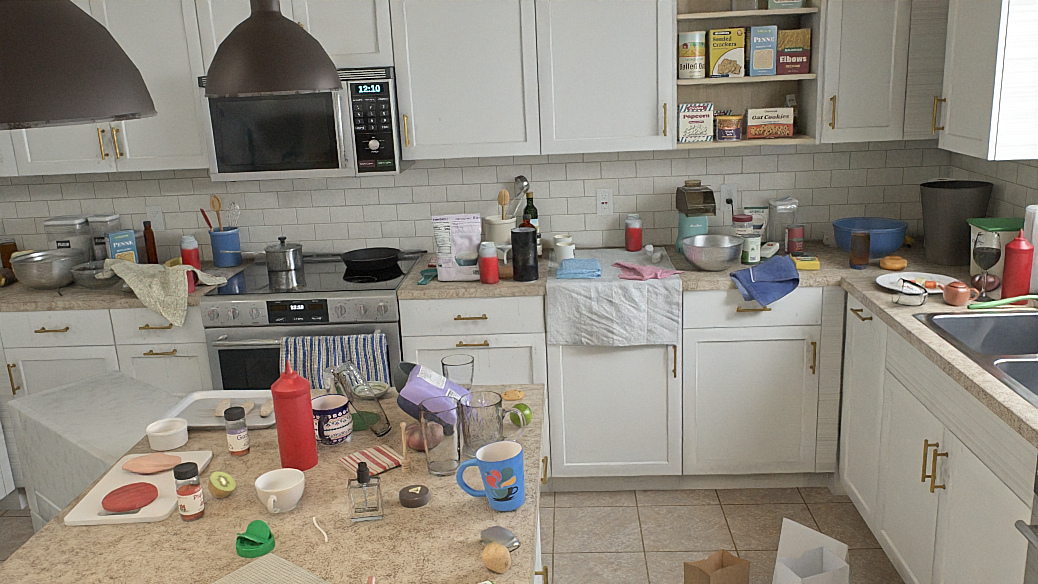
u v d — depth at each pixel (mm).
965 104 2841
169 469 1842
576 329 3272
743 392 3333
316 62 1593
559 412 3382
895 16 3241
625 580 2950
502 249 3577
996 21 2603
